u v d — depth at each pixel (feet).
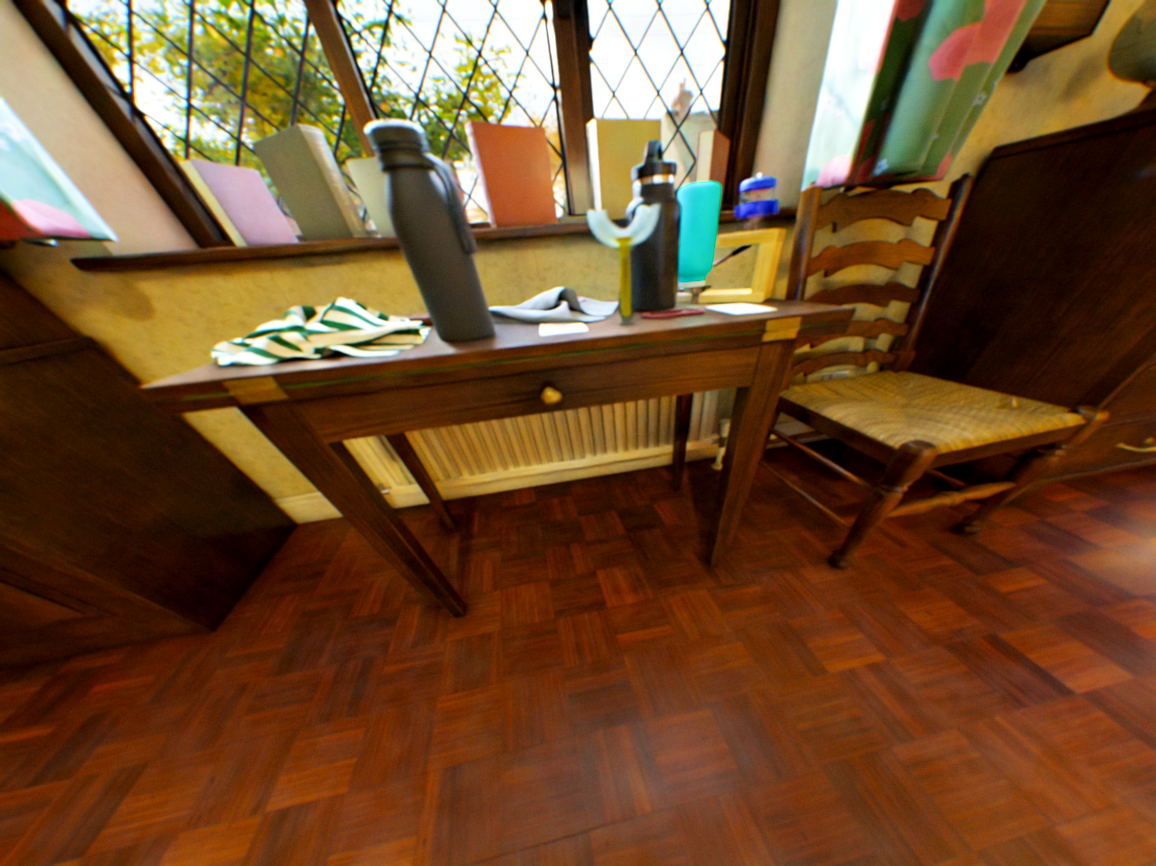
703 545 2.988
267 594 2.873
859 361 2.922
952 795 1.557
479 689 2.100
